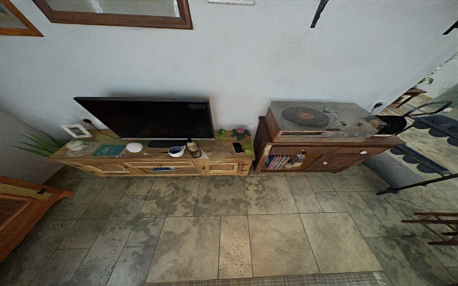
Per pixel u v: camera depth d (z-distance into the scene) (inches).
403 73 33.88
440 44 28.54
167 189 52.46
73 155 38.74
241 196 51.55
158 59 29.51
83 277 34.28
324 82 35.41
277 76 33.63
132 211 46.14
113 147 41.02
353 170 62.86
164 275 35.10
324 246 40.99
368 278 35.99
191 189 52.84
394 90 38.18
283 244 40.97
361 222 46.39
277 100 40.05
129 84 34.36
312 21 24.63
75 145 37.83
